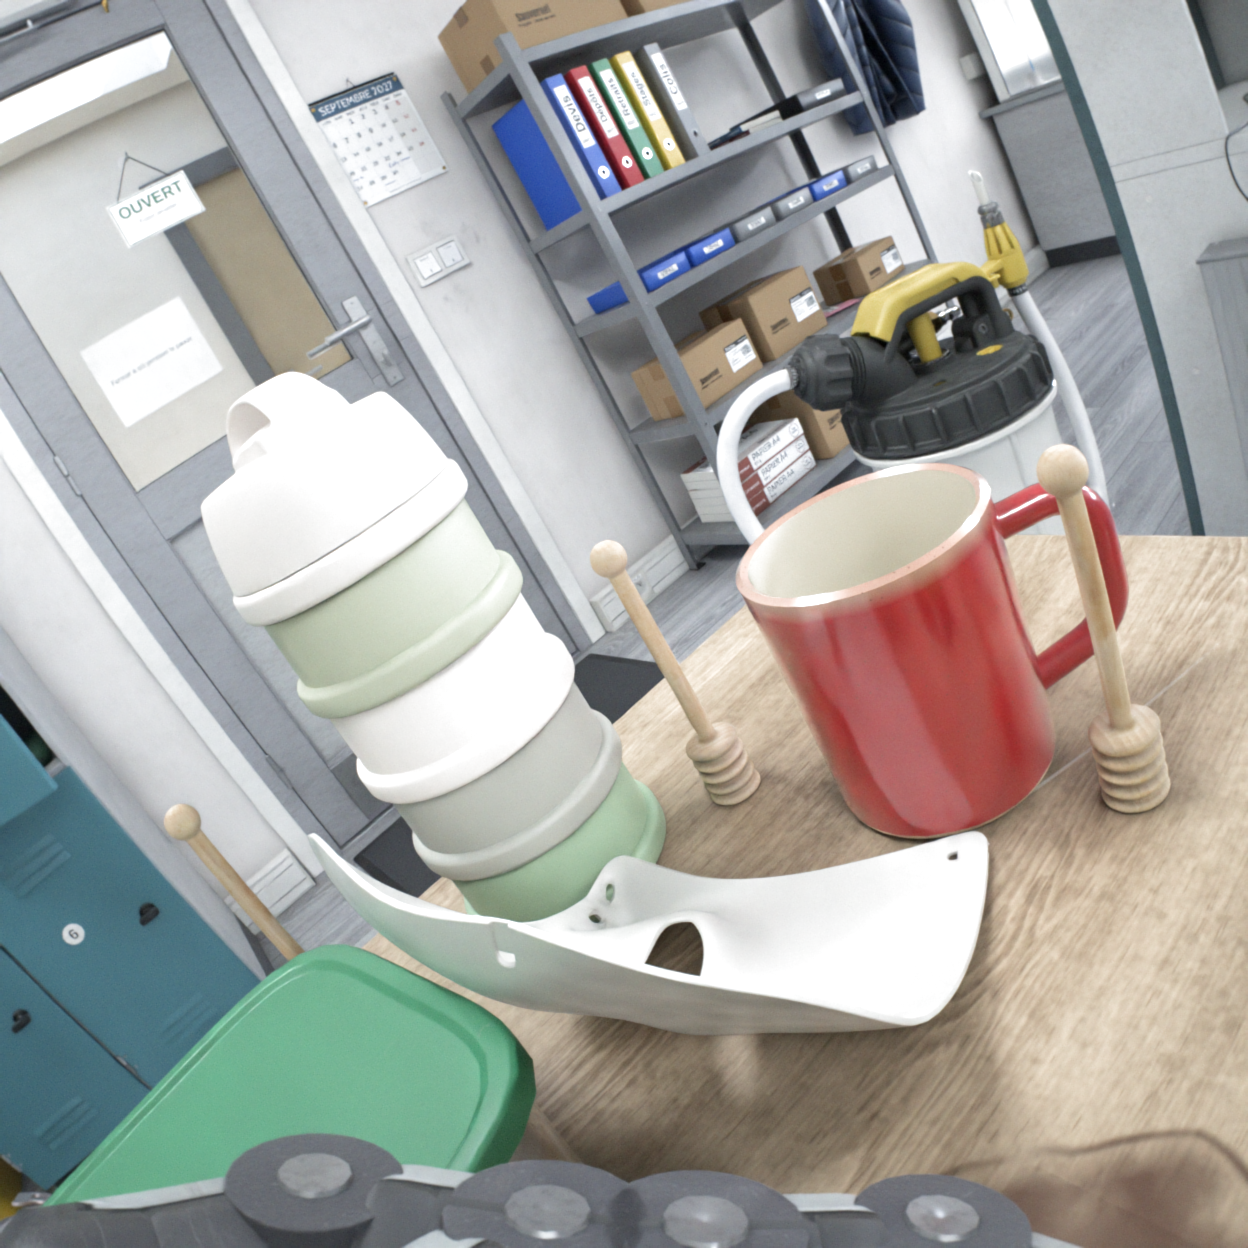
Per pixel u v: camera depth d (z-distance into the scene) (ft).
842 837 0.925
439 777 0.889
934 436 3.263
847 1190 0.588
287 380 0.815
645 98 6.575
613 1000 0.576
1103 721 0.749
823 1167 0.614
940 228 10.710
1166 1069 0.538
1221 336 3.458
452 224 7.037
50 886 4.282
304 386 0.807
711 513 8.107
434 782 0.892
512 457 7.564
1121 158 3.560
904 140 10.222
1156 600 0.980
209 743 6.280
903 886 0.818
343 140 6.412
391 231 6.748
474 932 0.546
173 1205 0.199
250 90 5.963
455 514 0.885
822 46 8.688
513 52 5.813
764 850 0.969
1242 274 3.215
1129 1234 0.456
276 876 6.532
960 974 0.666
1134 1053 0.563
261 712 6.541
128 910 4.536
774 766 1.092
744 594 0.816
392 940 0.628
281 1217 0.201
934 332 3.419
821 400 3.368
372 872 6.443
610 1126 0.741
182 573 6.123
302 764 6.755
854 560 0.953
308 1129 0.621
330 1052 0.693
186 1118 0.694
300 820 6.748
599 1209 0.218
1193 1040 0.544
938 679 0.747
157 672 6.027
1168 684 0.857
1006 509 0.795
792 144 8.888
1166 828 0.714
